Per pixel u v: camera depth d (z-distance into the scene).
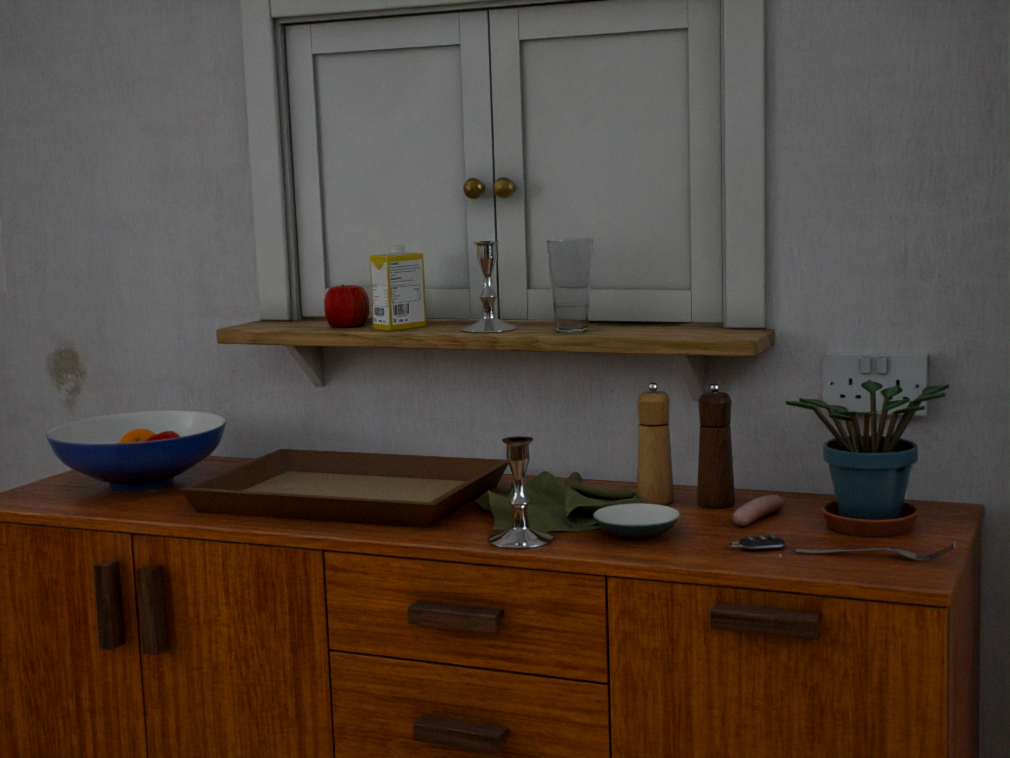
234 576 2.059
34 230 2.670
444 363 2.372
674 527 1.968
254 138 2.433
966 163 1.996
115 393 2.655
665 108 2.174
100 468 2.236
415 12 2.293
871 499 1.888
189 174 2.514
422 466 2.294
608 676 1.851
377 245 2.409
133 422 2.479
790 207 2.102
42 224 2.661
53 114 2.610
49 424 2.730
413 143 2.353
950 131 1.998
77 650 2.200
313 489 2.238
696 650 1.791
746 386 2.171
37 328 2.704
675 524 1.984
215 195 2.499
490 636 1.906
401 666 1.970
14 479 2.786
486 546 1.905
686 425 2.220
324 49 2.382
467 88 2.290
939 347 2.049
